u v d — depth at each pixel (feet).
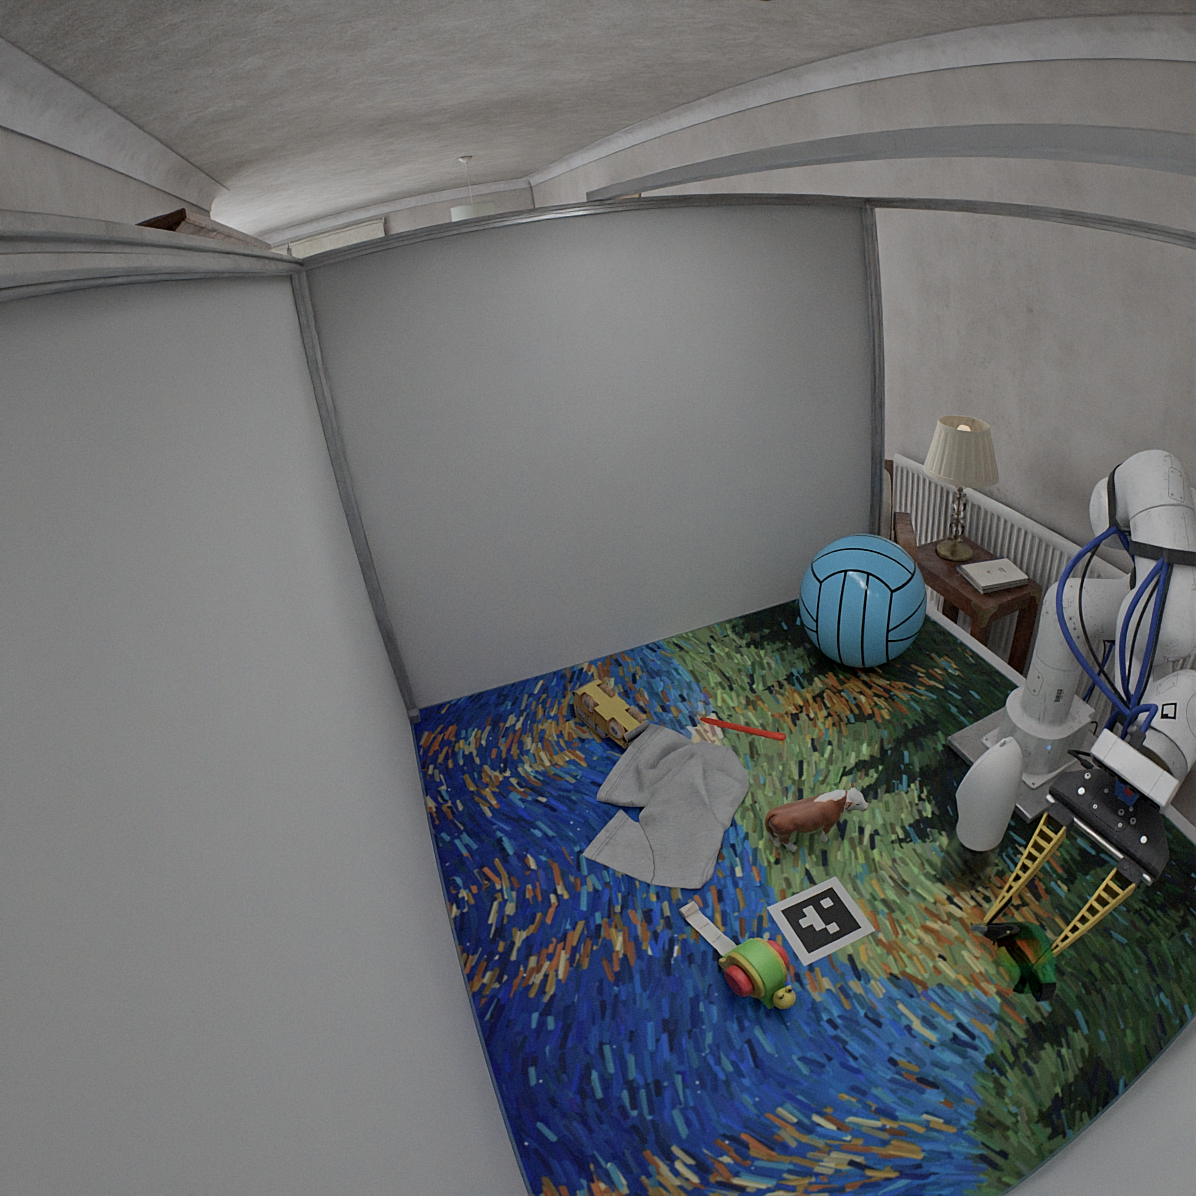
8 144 2.260
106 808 0.481
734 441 3.749
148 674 0.662
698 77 7.401
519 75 6.536
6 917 0.282
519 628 3.873
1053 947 1.330
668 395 3.512
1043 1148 1.283
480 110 8.221
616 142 12.826
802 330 3.551
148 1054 0.373
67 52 2.075
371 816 1.798
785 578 4.292
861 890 2.464
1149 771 1.284
